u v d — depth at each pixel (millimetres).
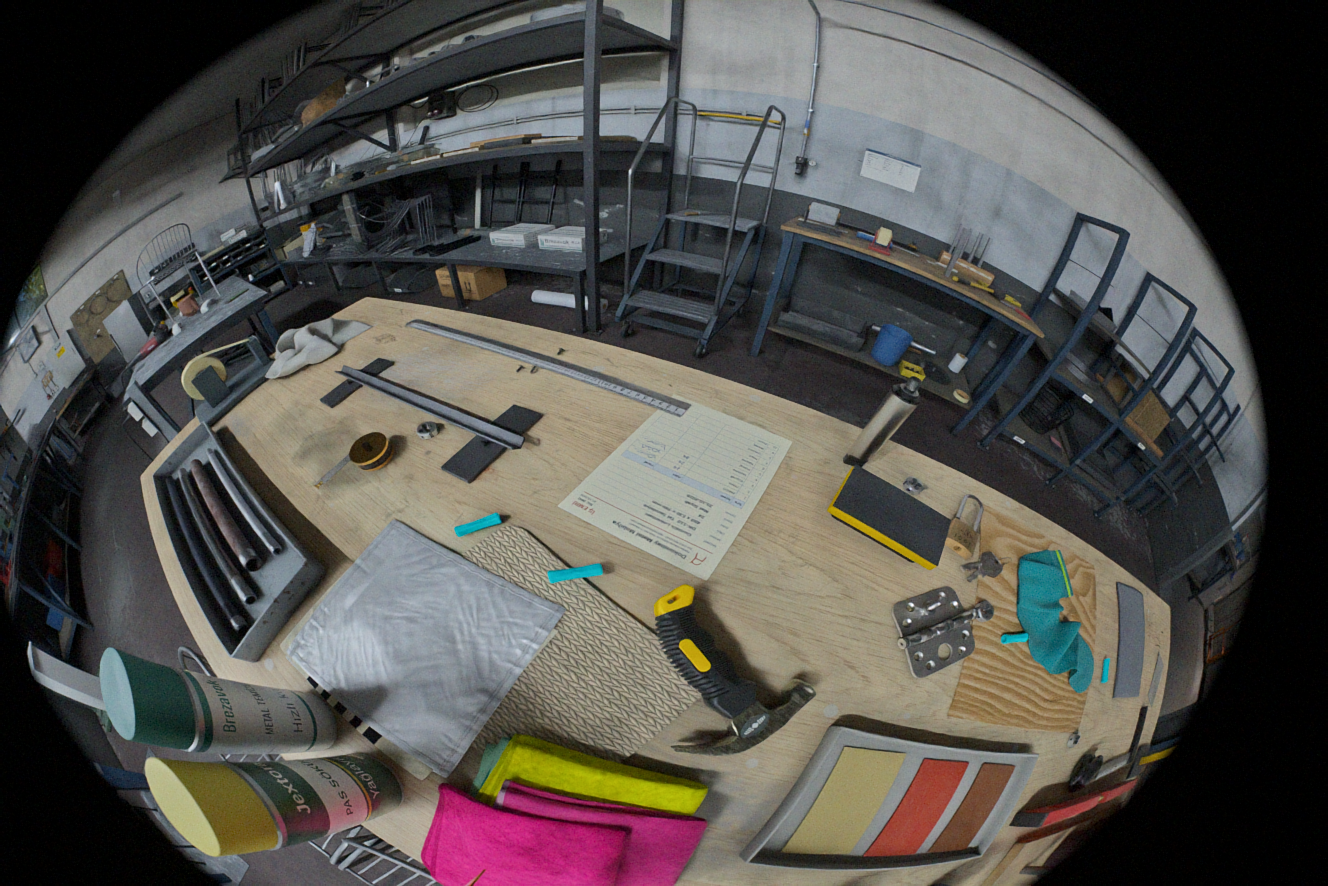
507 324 565
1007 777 128
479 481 367
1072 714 147
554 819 156
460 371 483
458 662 247
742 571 312
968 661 235
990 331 1517
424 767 188
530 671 250
